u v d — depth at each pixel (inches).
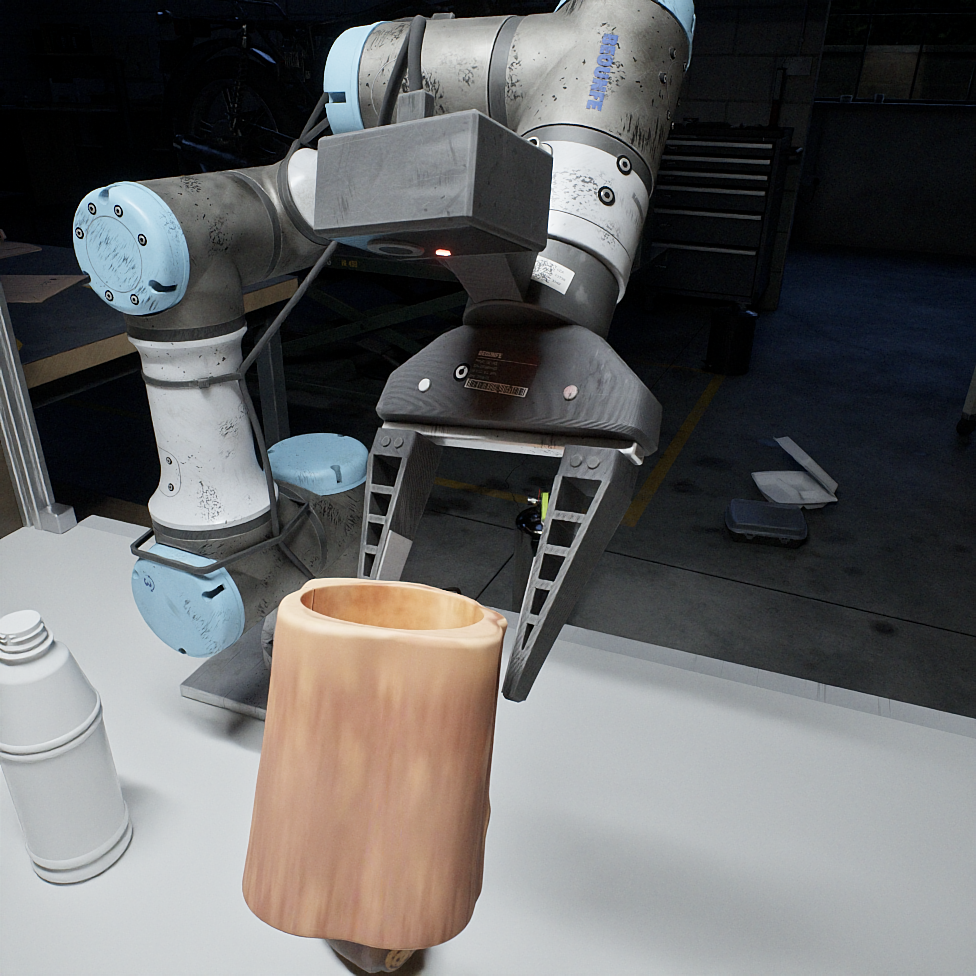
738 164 168.07
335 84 15.17
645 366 155.31
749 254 172.91
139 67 359.12
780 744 27.65
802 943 21.27
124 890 22.39
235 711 28.60
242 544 22.69
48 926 21.42
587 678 30.56
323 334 135.48
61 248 74.55
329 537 26.22
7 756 20.39
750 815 24.96
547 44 13.47
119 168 284.75
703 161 169.45
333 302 134.03
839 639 79.94
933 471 114.92
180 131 140.84
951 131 249.28
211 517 22.11
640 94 13.06
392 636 9.70
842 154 263.45
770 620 82.61
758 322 184.78
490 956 20.84
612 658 31.64
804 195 272.60
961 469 115.64
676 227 178.03
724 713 28.97
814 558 93.49
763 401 139.17
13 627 19.89
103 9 355.92
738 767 26.70
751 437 125.02
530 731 28.04
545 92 13.28
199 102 137.81
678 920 21.81
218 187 20.37
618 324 181.69
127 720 28.26
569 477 11.53
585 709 29.06
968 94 247.91
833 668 75.97
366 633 9.67
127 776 26.01
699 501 105.77
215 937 21.20
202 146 131.98
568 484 11.73
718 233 174.97
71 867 22.18
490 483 109.65
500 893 22.46
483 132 9.52
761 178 166.24
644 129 13.08
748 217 170.15
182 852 23.50
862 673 75.39
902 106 250.88
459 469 113.44
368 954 19.35
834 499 103.53
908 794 25.78
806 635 80.45
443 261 13.66
